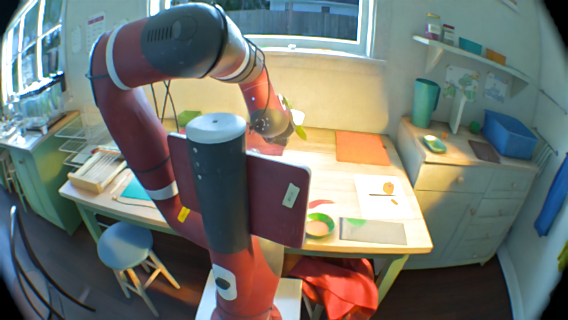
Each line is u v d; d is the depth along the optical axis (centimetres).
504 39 95.8
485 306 105.4
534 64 94.2
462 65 112.6
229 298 49.1
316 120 142.2
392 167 111.6
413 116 121.3
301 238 41.7
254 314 52.5
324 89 133.1
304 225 40.3
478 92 117.6
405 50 115.9
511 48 96.8
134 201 87.4
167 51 28.0
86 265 131.3
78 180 88.5
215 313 67.4
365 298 85.6
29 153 109.9
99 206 83.9
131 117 38.4
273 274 51.8
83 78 144.2
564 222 62.3
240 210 39.4
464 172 100.9
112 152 106.4
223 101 143.3
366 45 126.7
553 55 68.9
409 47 114.7
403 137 128.1
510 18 86.2
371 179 103.7
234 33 33.2
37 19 123.9
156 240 162.9
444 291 126.4
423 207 114.2
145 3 115.3
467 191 105.6
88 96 151.3
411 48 114.7
